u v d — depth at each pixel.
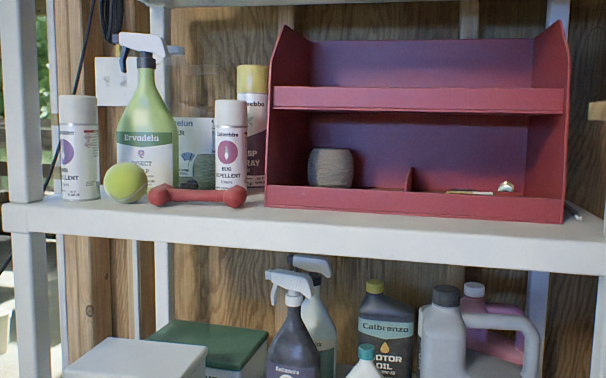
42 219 0.740
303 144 0.985
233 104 0.838
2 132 4.635
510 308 0.939
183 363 0.834
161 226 0.701
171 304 1.202
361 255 0.646
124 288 1.383
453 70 0.946
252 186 0.947
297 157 0.944
